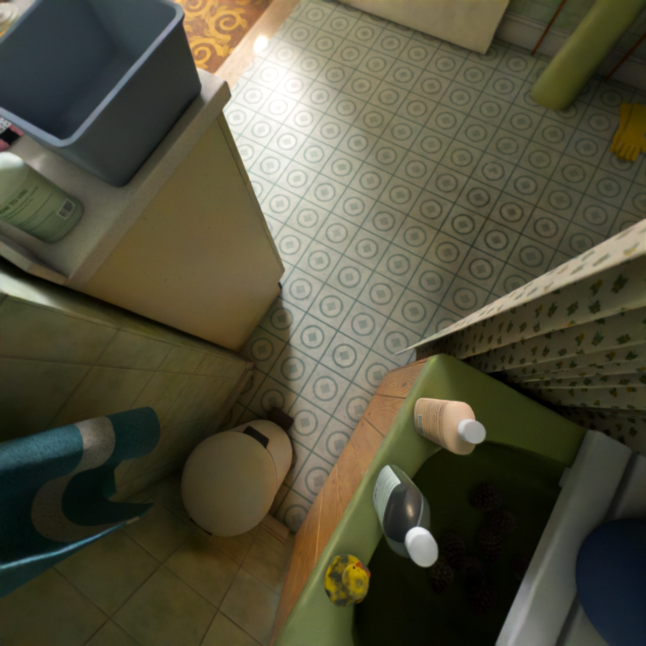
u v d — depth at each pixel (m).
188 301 0.687
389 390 0.865
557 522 0.498
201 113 0.451
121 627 0.477
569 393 0.586
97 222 0.418
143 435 0.408
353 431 1.086
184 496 0.736
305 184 1.327
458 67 1.412
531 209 1.234
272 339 1.185
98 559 0.559
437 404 0.459
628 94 1.322
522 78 1.376
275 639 0.543
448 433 0.405
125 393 0.515
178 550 0.685
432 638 0.749
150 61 0.362
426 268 1.208
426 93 1.392
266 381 1.150
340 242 1.256
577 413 0.679
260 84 1.465
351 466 0.777
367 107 1.396
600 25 1.064
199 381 0.766
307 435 1.098
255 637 0.593
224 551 0.766
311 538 0.751
